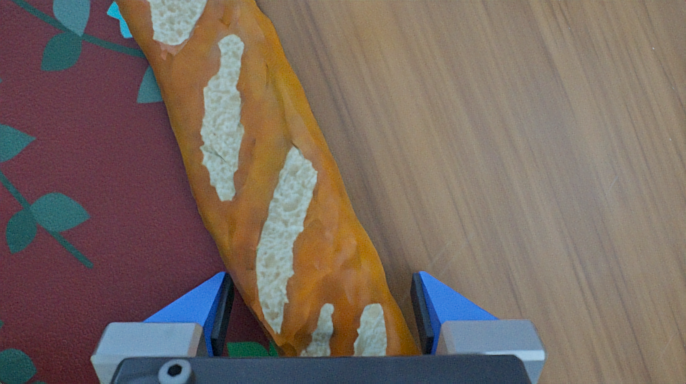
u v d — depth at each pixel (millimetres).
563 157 157
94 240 154
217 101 129
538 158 157
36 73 153
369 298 130
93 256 154
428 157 157
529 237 157
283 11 156
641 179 157
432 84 157
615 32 156
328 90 157
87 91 153
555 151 157
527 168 157
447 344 111
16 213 154
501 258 158
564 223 157
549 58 156
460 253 158
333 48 157
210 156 129
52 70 153
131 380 89
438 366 93
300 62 157
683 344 158
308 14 156
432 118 157
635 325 158
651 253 157
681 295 158
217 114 128
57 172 154
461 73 156
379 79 157
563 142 157
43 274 154
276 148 126
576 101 156
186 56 127
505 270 158
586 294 158
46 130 153
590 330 158
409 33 156
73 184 154
